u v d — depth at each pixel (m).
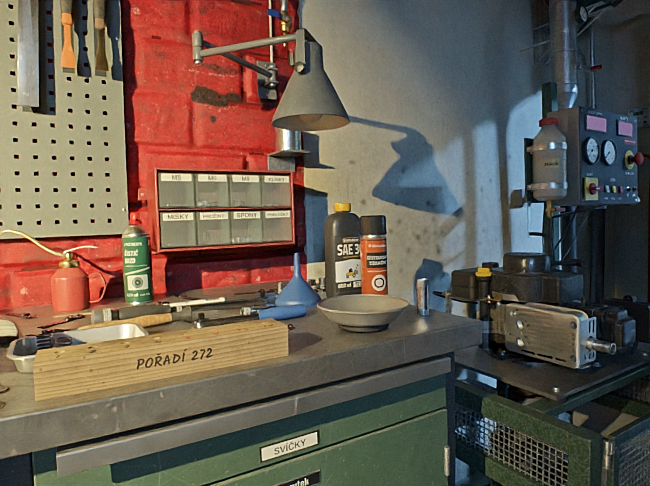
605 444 0.711
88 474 0.474
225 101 1.250
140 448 0.469
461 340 0.712
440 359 0.695
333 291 0.959
